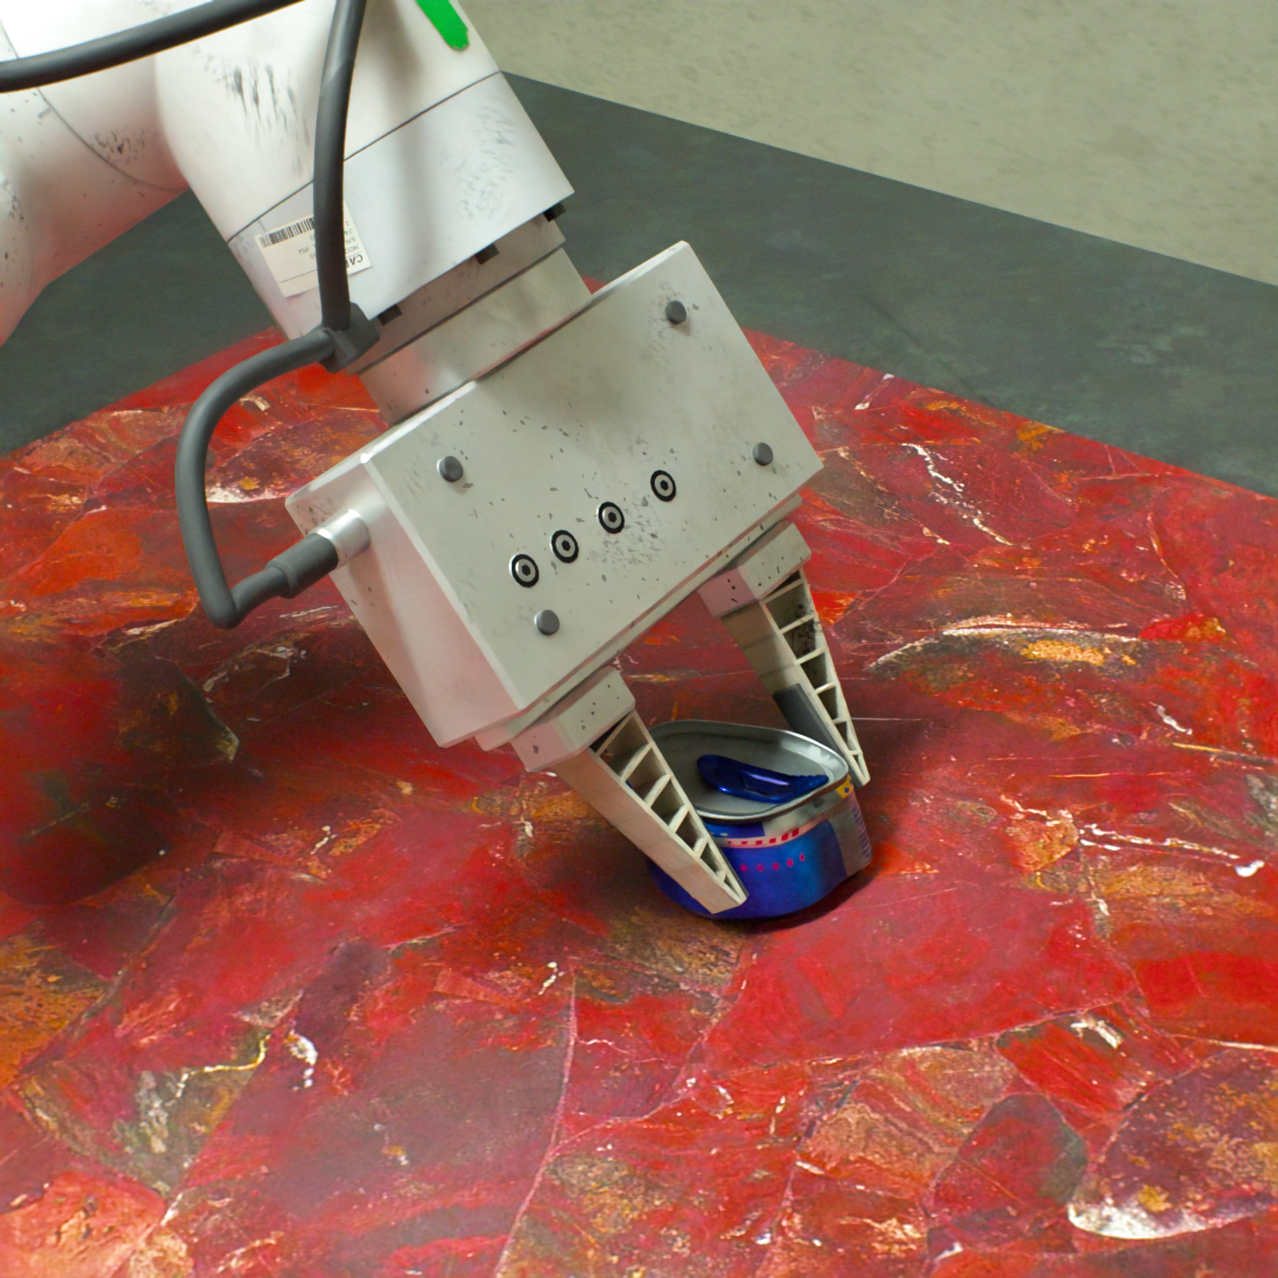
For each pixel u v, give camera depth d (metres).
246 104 0.672
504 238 0.690
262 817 0.778
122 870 0.758
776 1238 0.636
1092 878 0.747
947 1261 0.629
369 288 0.678
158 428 0.974
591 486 0.704
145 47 0.637
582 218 1.120
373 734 0.811
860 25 2.277
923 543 0.897
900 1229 0.638
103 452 0.959
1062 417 0.970
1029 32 2.178
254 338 1.032
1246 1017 0.698
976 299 1.050
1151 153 2.154
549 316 0.694
